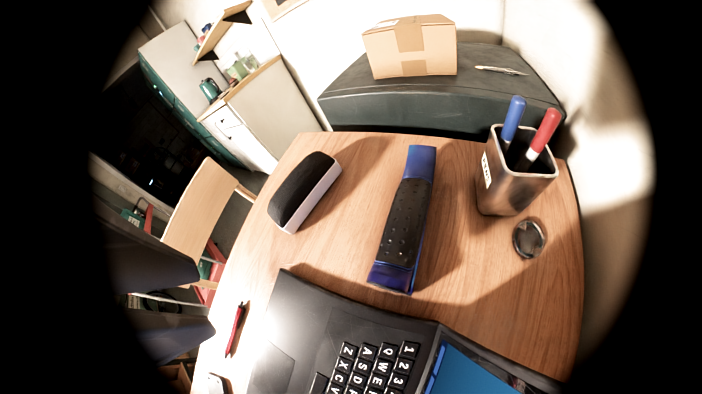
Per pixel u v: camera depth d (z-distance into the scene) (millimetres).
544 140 101
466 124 285
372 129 395
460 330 124
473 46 369
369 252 206
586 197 126
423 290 163
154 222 1103
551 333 76
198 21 563
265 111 902
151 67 454
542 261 128
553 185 167
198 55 681
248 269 232
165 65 556
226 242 1259
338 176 289
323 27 662
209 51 805
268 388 99
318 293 175
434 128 327
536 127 210
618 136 66
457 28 492
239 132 884
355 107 352
